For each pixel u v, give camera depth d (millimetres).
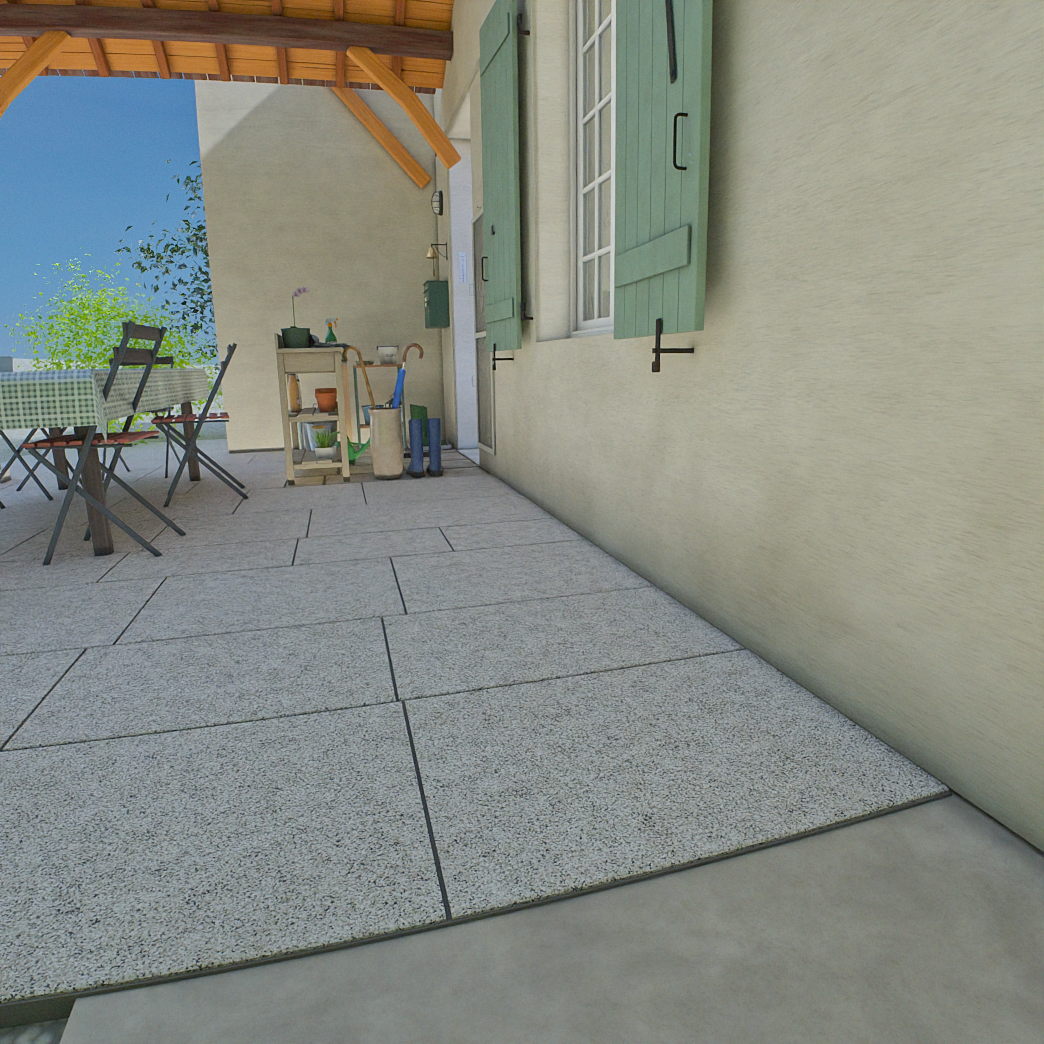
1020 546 903
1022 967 720
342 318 5531
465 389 5421
